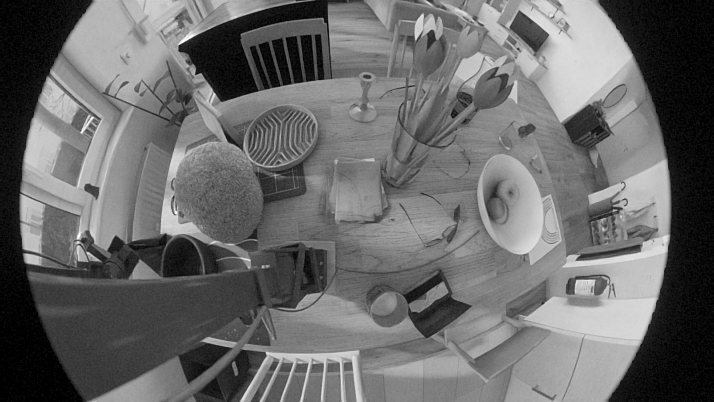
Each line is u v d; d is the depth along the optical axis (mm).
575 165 1419
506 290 400
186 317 54
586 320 354
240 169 328
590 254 725
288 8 544
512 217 436
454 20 1278
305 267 342
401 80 580
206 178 282
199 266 410
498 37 1978
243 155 353
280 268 245
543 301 995
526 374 607
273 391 878
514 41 1782
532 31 1194
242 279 125
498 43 2099
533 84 1836
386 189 472
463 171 490
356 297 408
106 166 366
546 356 506
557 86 1395
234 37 626
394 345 997
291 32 563
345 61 1610
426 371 931
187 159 278
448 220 453
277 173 478
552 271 403
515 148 524
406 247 437
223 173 301
